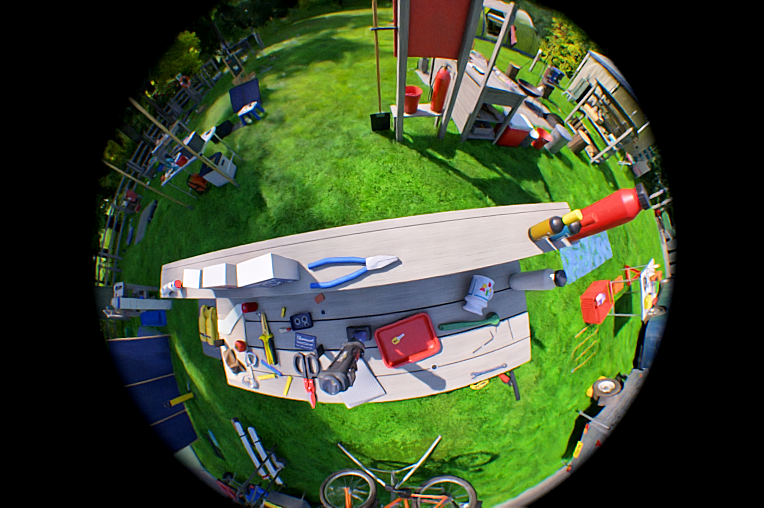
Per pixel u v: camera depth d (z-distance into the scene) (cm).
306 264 31.5
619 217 14.0
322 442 102.4
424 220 32.4
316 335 55.8
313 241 32.5
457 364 51.0
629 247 124.5
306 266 31.4
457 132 176.3
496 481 67.3
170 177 112.5
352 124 187.6
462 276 58.5
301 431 106.7
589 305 107.4
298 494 71.0
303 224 157.1
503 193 157.4
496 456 84.7
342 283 30.3
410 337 54.1
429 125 183.7
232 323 56.2
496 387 110.7
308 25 519.3
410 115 147.4
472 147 171.7
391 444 103.6
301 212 160.9
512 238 30.7
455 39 67.8
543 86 192.5
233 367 48.7
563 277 33.5
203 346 101.8
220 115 242.4
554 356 110.3
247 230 158.4
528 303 125.6
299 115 199.2
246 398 114.0
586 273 128.7
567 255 136.4
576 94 212.5
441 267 30.2
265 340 53.8
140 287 110.9
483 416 105.1
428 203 156.6
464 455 92.1
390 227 32.4
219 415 102.3
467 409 108.1
